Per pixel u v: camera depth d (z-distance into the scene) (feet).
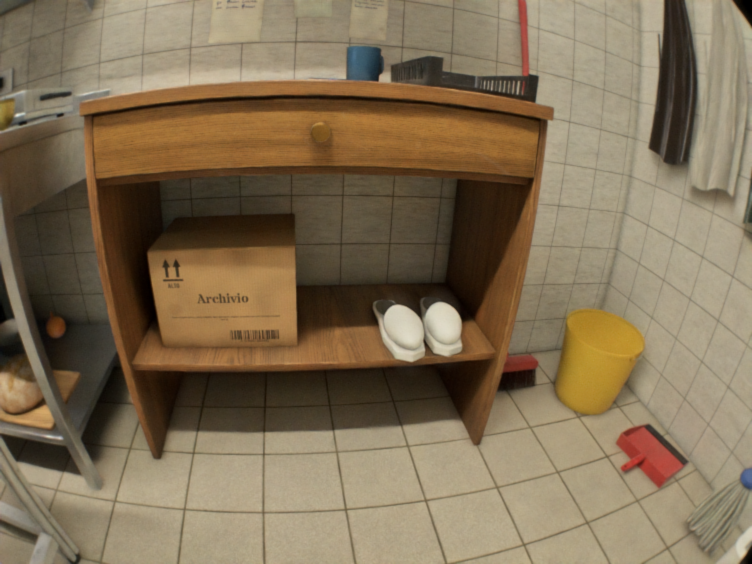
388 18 3.348
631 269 4.520
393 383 4.647
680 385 3.565
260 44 3.300
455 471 3.480
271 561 2.559
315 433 3.879
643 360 4.257
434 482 3.367
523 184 2.793
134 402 3.014
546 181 4.271
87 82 3.095
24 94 2.047
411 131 2.450
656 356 4.024
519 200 2.936
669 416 3.681
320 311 3.874
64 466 2.952
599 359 3.742
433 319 3.379
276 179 3.880
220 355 3.150
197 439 3.637
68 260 3.822
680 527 2.457
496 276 3.374
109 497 2.796
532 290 4.848
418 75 2.629
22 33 2.607
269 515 2.960
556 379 4.483
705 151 2.896
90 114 2.025
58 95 2.426
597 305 5.140
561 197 4.379
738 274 2.760
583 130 4.060
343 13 3.277
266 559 2.570
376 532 2.879
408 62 2.803
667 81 3.257
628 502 2.901
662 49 3.121
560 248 4.661
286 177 3.887
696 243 3.364
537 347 5.252
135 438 3.504
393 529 2.909
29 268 3.752
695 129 3.122
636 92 3.906
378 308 3.781
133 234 3.048
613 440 3.688
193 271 2.946
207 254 2.910
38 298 3.923
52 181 2.541
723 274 2.977
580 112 3.964
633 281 4.486
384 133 2.434
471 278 3.889
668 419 3.690
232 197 3.884
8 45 2.607
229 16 3.120
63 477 2.832
